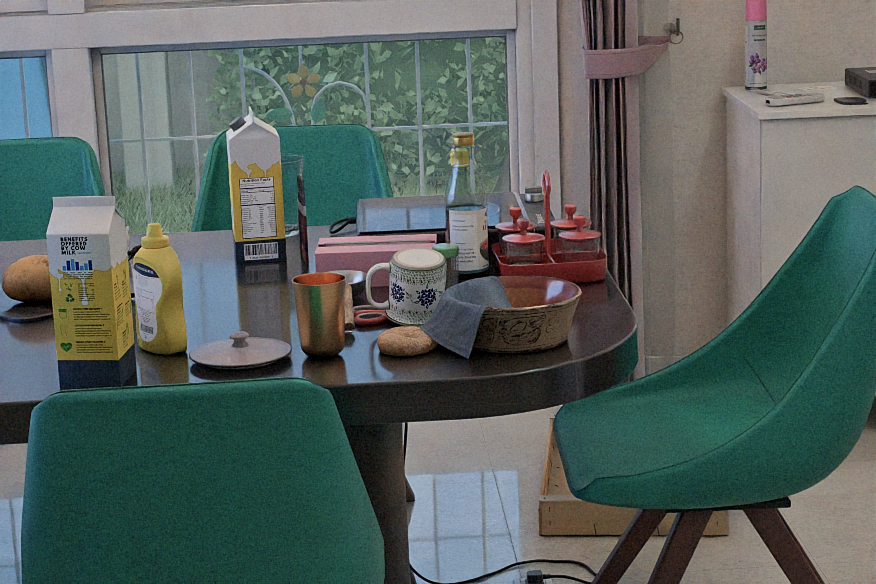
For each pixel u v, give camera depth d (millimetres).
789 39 4919
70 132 4859
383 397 2718
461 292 2914
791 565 3238
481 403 2731
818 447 3093
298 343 2924
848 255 3324
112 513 2401
